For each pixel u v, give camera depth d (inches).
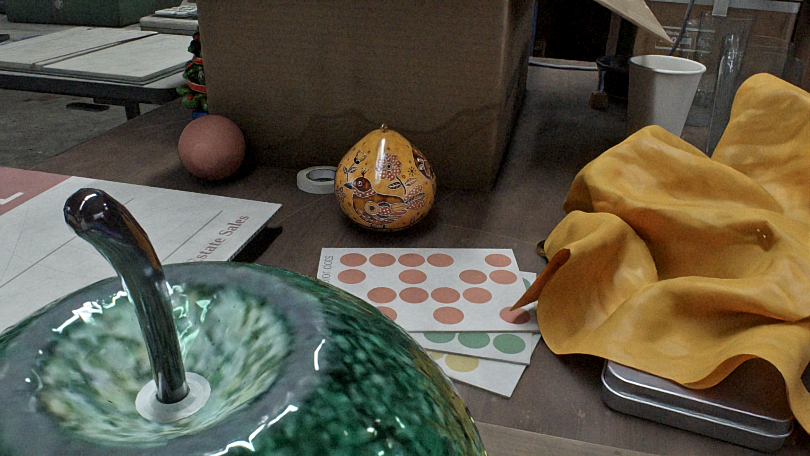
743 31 87.62
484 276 16.93
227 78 22.93
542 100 33.18
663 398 12.13
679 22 89.61
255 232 17.50
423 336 14.65
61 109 126.69
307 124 22.95
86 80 35.25
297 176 22.44
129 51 40.02
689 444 11.94
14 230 17.19
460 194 22.17
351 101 22.12
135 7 51.41
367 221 18.38
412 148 18.63
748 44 88.15
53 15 51.17
